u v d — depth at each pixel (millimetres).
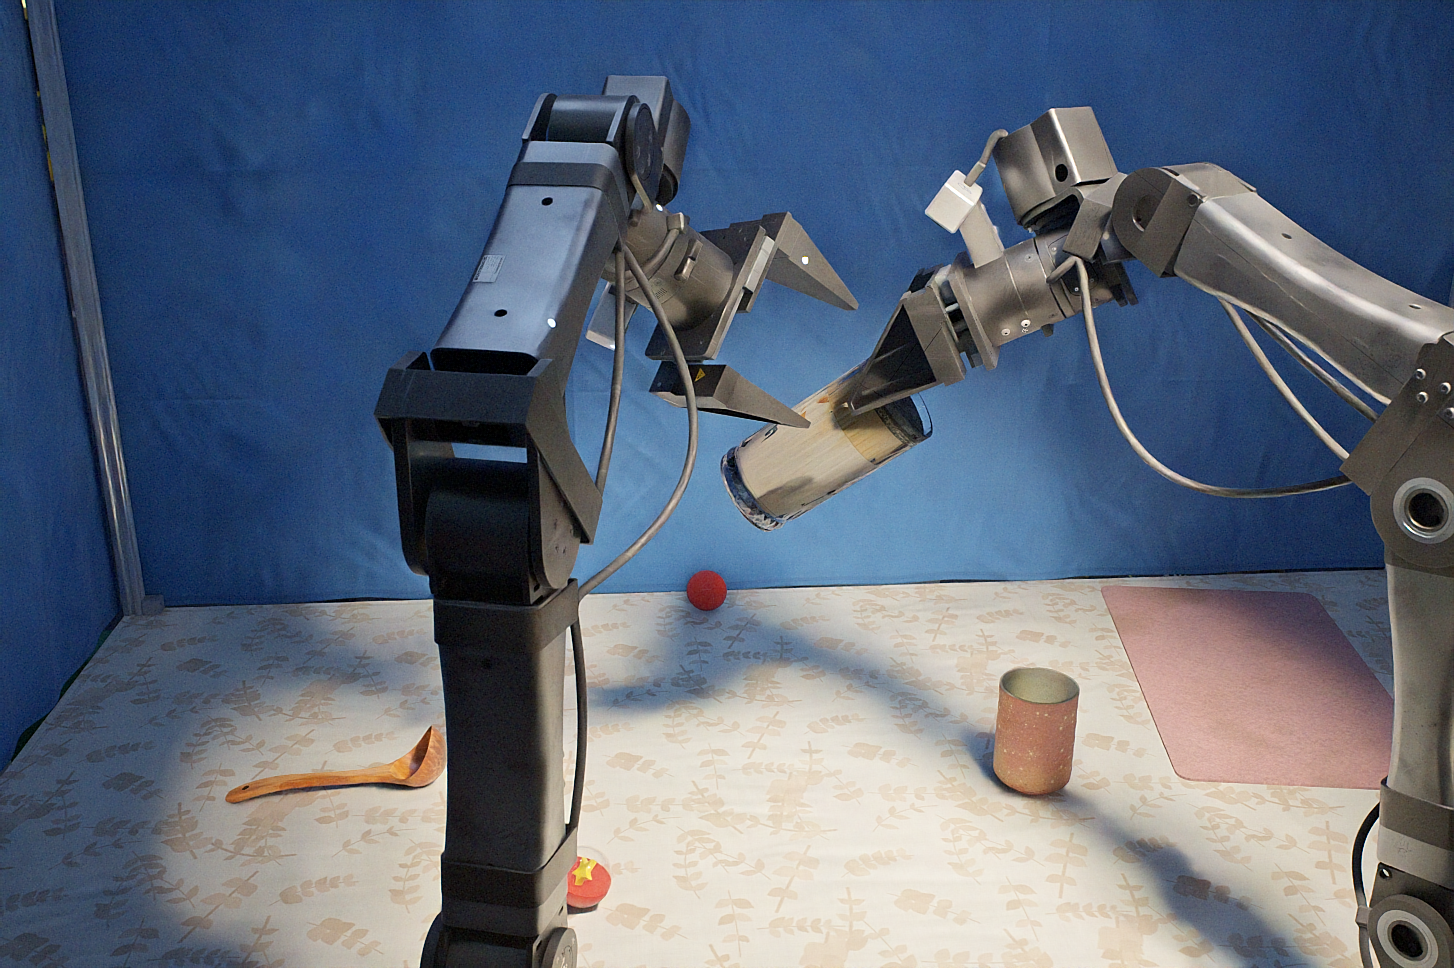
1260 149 1499
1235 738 1299
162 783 1223
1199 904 1068
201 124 1399
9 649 1279
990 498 1616
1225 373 1584
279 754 1270
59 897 1070
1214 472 1625
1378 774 1240
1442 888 802
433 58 1393
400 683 1400
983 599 1597
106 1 1351
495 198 1447
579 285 739
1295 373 1595
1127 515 1639
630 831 1157
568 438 708
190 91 1388
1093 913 1057
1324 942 1026
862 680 1410
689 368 958
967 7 1423
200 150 1408
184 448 1513
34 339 1338
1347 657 1457
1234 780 1230
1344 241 1546
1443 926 795
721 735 1305
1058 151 931
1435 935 796
